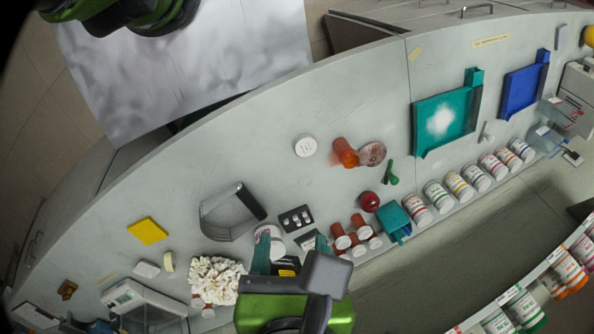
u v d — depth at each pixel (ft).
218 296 1.757
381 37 2.013
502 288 2.186
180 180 1.352
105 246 1.307
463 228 2.714
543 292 2.026
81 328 1.619
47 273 1.022
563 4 2.112
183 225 1.593
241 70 1.523
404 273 2.544
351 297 2.491
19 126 1.414
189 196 1.463
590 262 1.513
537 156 3.053
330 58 1.350
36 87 1.418
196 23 1.148
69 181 1.987
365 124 1.723
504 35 1.602
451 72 1.692
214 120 1.221
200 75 1.399
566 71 2.216
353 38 2.628
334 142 1.719
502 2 2.100
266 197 1.792
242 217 1.819
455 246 2.603
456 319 2.120
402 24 1.799
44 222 1.580
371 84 1.511
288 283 0.628
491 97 2.080
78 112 2.266
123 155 1.972
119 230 1.308
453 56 1.591
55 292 1.171
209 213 1.641
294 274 2.244
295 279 0.648
